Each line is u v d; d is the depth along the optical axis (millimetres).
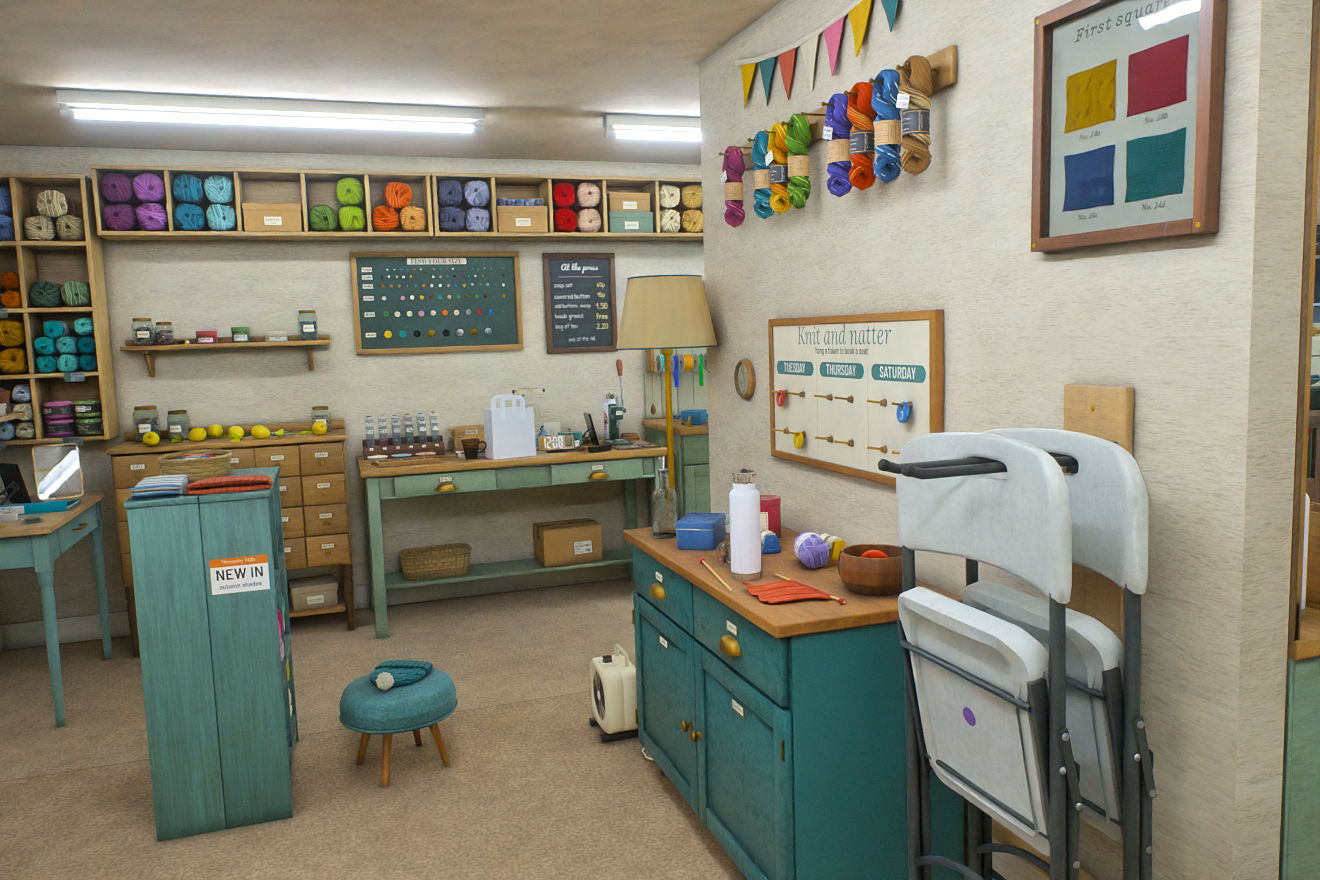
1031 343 1887
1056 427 1837
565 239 5157
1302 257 1458
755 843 2209
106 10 2678
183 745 2714
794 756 2011
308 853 2627
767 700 2074
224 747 2750
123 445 4404
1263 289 1438
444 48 3125
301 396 4858
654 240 5370
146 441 4303
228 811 2769
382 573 4494
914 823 1919
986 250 1997
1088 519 1625
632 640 4370
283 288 4785
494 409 4754
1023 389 1918
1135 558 1497
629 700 3265
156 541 2644
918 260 2227
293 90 3579
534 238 5054
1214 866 1561
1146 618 1660
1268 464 1474
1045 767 1526
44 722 3623
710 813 2457
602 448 4831
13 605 4530
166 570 2658
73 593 4606
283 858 2605
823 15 2562
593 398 5354
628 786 2957
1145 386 1630
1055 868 1525
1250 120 1415
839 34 2462
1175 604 1600
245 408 4779
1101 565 1597
